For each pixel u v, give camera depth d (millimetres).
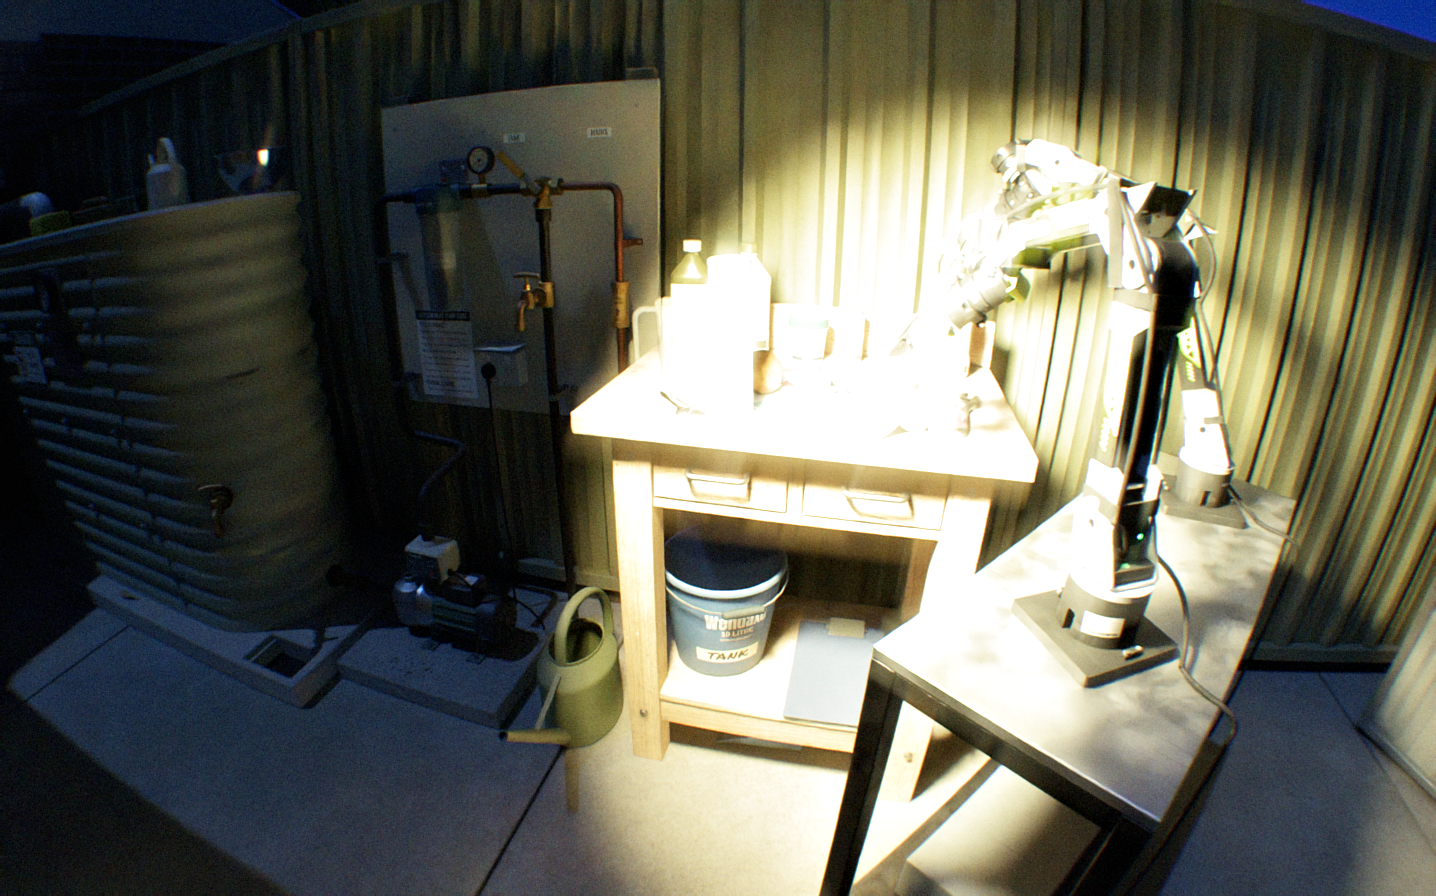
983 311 834
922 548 1474
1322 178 1103
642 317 1584
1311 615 1474
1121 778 461
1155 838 1109
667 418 1049
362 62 1565
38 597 1712
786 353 1424
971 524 1022
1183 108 1159
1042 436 1504
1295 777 1166
